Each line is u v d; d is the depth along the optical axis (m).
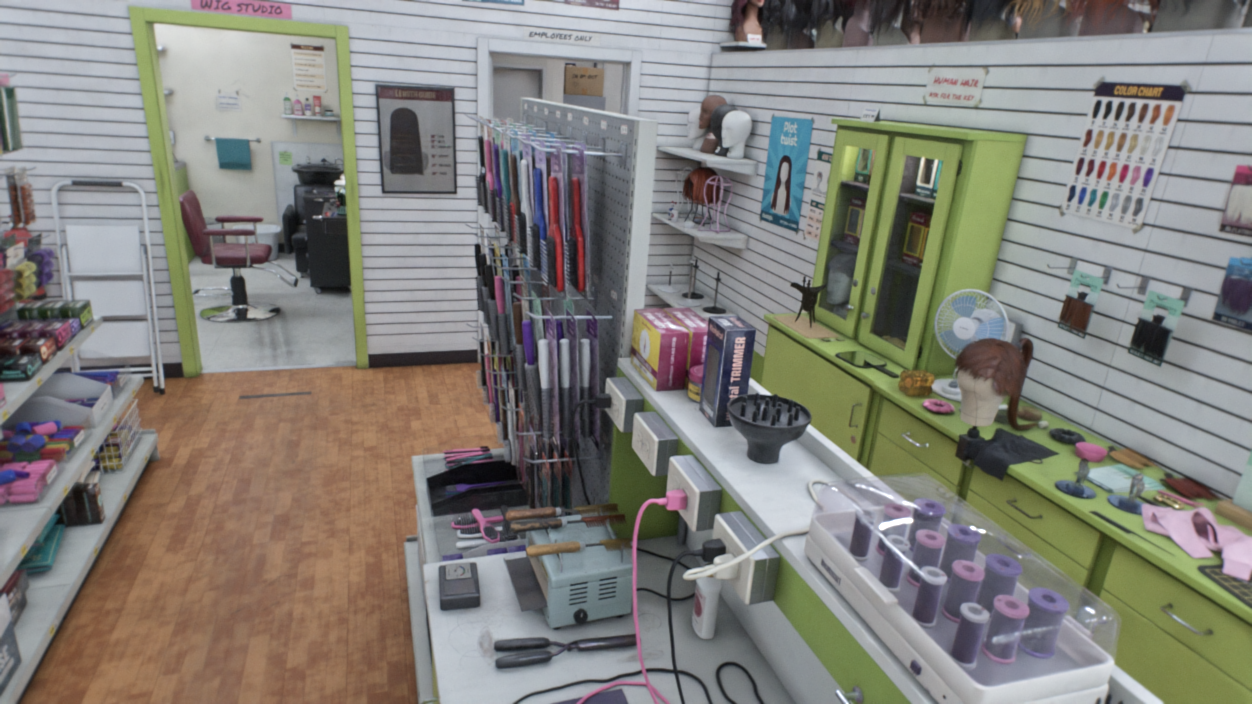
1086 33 2.629
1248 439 2.103
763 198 4.546
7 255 2.971
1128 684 0.748
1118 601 2.002
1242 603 1.704
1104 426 2.506
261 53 7.395
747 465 1.195
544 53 4.775
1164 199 2.287
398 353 5.158
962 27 3.288
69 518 2.959
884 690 0.809
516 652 1.419
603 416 1.823
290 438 4.099
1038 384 2.742
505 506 2.505
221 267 5.779
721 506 1.169
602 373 1.813
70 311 3.257
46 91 4.082
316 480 3.703
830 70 3.847
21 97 4.058
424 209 4.901
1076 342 2.588
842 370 3.121
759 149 4.569
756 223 4.648
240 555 3.109
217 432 4.113
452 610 1.519
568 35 4.794
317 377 4.920
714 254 5.232
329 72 7.629
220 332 5.608
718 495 1.164
